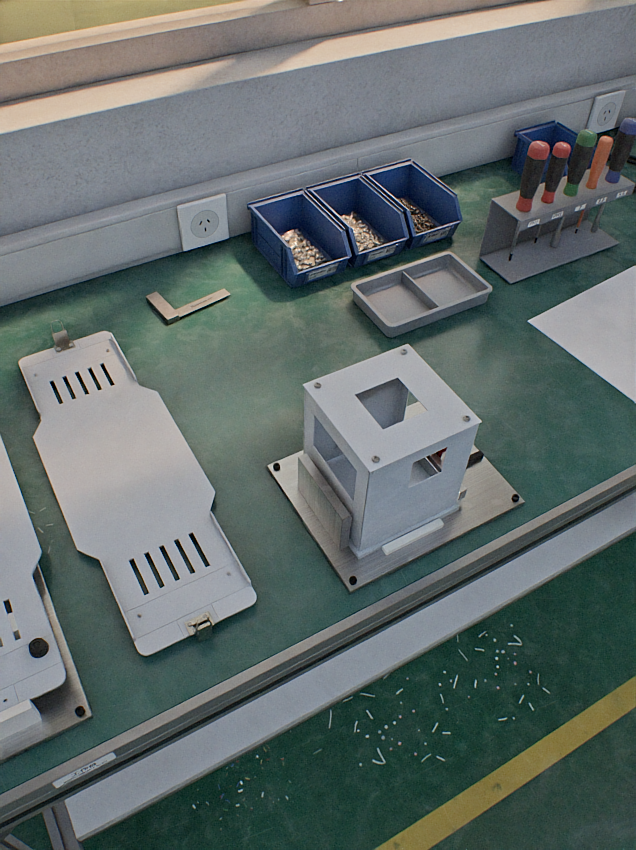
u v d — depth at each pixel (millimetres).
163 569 782
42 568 794
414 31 1224
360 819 1344
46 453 886
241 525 837
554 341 1063
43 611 719
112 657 727
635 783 1392
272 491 871
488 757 1424
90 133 1015
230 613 749
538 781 1394
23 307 1094
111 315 1084
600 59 1422
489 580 1469
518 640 1593
